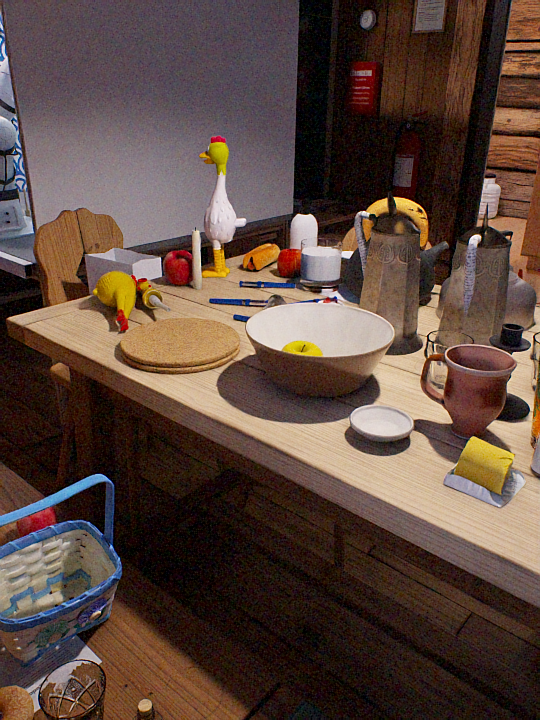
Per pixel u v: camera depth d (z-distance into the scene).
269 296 1.390
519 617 0.742
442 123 3.499
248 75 2.171
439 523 0.664
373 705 1.272
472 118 3.373
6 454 2.124
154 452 2.147
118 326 1.202
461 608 1.514
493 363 0.824
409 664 1.363
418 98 3.548
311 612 1.496
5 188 2.114
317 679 1.326
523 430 0.850
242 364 1.043
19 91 1.582
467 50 3.289
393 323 1.081
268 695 0.802
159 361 1.002
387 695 1.293
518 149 6.092
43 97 1.634
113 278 1.258
